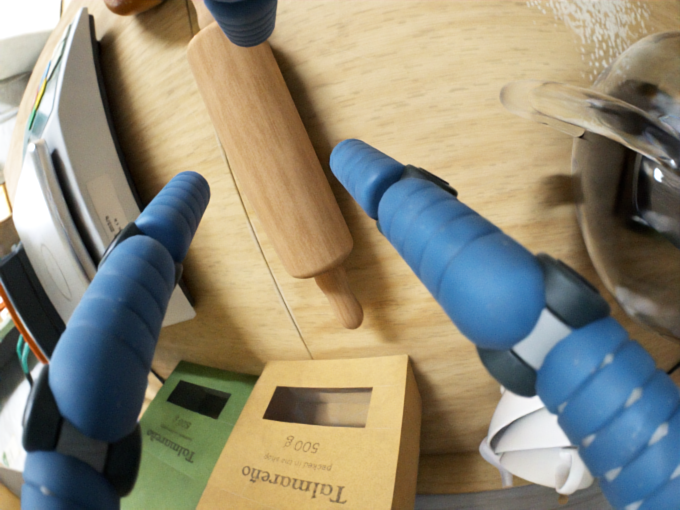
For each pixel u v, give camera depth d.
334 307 0.165
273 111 0.111
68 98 0.097
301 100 0.137
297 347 0.236
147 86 0.141
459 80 0.119
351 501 0.120
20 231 0.137
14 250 0.177
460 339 0.199
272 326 0.228
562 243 0.148
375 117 0.136
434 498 0.262
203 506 0.121
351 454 0.150
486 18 0.099
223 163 0.163
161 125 0.155
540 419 0.145
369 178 0.065
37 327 0.185
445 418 0.259
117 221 0.146
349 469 0.140
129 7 0.088
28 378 0.427
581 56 0.094
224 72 0.097
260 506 0.122
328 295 0.161
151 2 0.095
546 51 0.099
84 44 0.096
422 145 0.139
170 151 0.164
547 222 0.144
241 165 0.117
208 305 0.234
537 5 0.087
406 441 0.165
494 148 0.132
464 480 0.266
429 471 0.293
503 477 0.208
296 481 0.138
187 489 0.152
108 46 0.124
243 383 0.268
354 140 0.089
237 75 0.099
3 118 0.664
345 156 0.081
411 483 0.158
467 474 0.273
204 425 0.218
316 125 0.143
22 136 0.186
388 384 0.194
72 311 0.161
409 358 0.217
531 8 0.089
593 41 0.087
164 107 0.148
